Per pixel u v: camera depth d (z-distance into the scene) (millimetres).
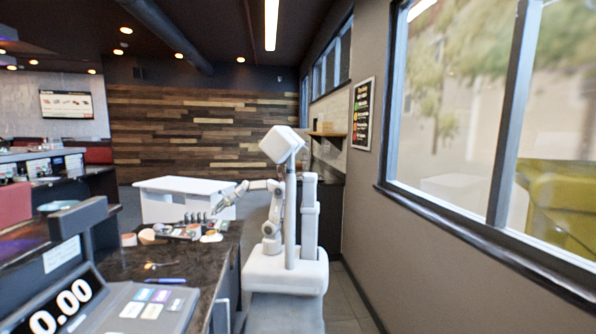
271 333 1268
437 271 1122
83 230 629
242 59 5243
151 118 5471
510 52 825
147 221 2898
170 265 936
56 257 853
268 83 5763
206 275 878
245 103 5756
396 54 1559
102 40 4261
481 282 891
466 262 958
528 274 730
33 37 4177
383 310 1652
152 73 5325
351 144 2207
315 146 3912
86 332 545
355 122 2101
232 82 5627
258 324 1277
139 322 602
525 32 781
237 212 4018
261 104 5821
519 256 769
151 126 5501
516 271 765
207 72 5201
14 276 712
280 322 1260
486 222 920
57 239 565
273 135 1017
